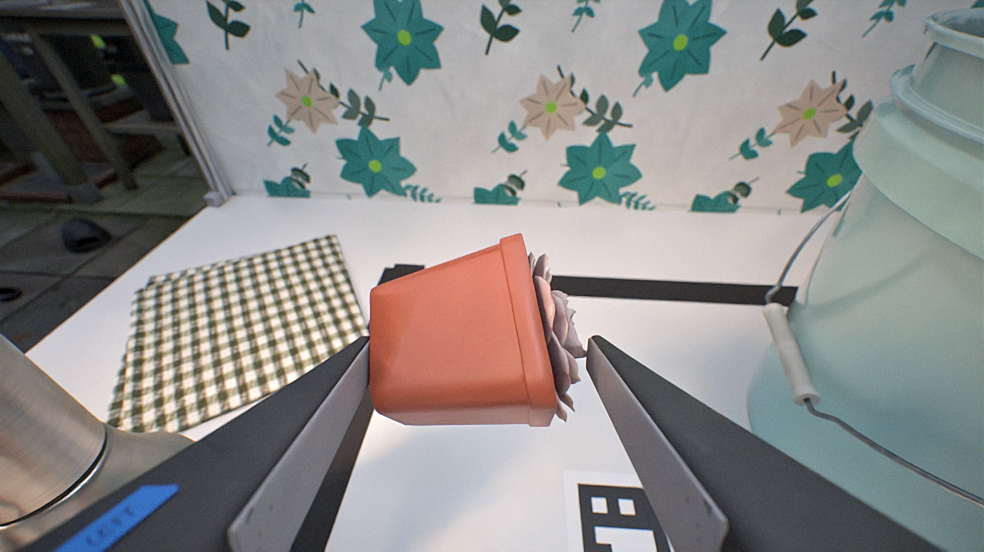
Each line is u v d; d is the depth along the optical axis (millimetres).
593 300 463
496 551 270
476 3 466
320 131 574
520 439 332
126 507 65
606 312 448
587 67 501
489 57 501
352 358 125
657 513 89
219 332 413
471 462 317
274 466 78
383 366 131
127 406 345
